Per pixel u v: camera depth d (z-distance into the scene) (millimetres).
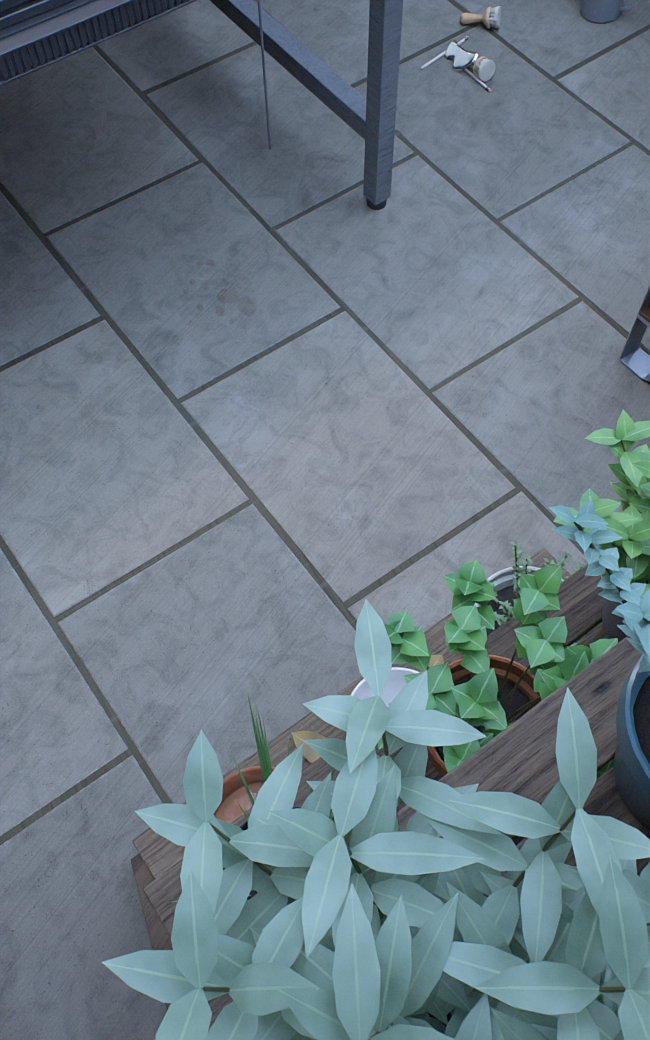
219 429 2038
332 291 2235
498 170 2431
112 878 1589
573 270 2261
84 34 1521
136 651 1786
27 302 2217
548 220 2342
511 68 2625
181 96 2574
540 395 2080
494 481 1972
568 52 2656
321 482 1972
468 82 2598
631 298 2217
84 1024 1488
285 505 1944
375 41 1998
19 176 2422
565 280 2248
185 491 1961
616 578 552
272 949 441
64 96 2571
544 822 467
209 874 448
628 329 2171
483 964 451
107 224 2340
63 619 1820
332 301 2218
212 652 1785
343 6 2762
